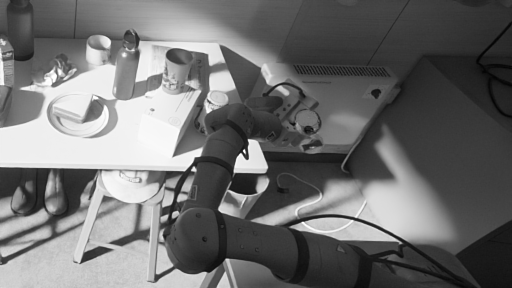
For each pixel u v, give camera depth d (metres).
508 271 1.822
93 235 1.994
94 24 1.781
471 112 1.704
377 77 1.846
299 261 0.795
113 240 1.981
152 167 1.376
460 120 1.740
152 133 1.374
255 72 1.955
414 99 1.928
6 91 1.465
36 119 1.482
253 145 1.446
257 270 1.154
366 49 1.880
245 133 1.002
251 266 1.161
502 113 1.657
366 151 2.195
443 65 1.848
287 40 1.841
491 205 1.659
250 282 1.131
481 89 1.752
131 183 1.601
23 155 1.373
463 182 1.735
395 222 2.022
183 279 1.873
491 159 1.650
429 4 1.745
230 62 1.917
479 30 1.828
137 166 1.373
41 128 1.454
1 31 1.799
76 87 1.602
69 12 1.744
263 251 0.794
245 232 0.806
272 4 1.733
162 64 1.696
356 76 1.844
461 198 1.744
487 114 1.658
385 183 2.075
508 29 1.829
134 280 1.860
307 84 1.859
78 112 1.443
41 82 1.609
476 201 1.699
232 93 1.618
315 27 1.805
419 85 1.906
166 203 2.129
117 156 1.387
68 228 2.012
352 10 1.756
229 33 1.819
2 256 1.907
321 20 1.784
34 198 2.072
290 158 2.326
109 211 2.083
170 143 1.359
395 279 0.810
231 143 0.967
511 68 1.841
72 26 1.786
